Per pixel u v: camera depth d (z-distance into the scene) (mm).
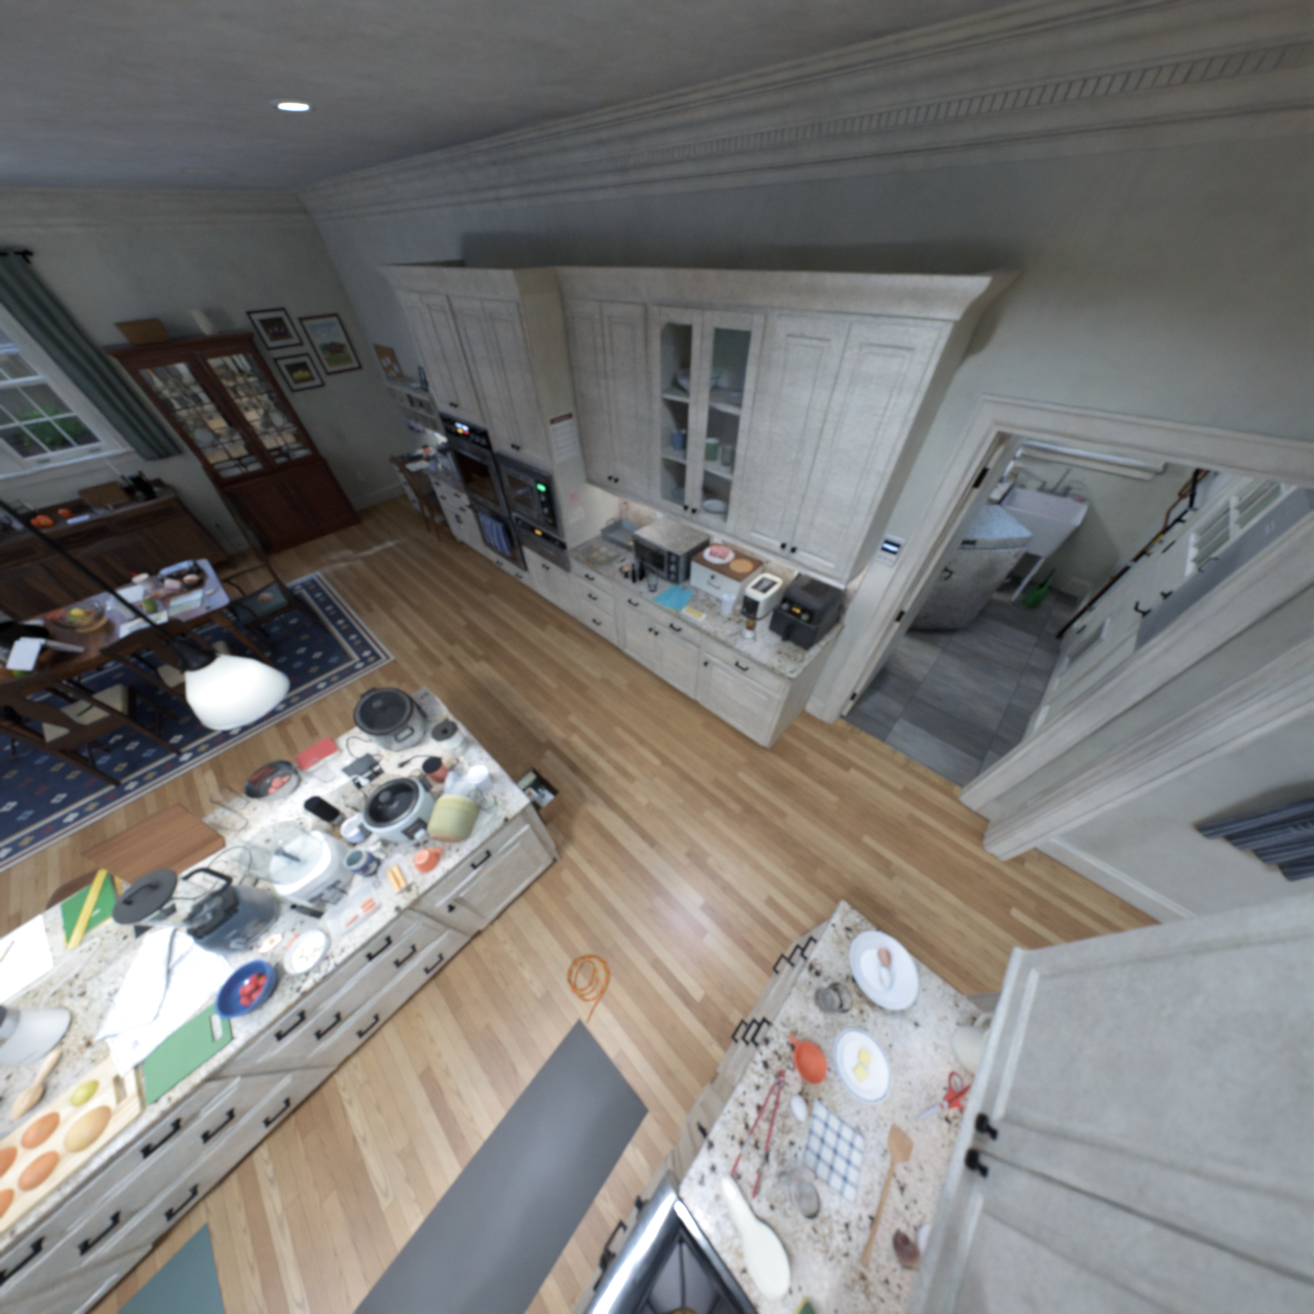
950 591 3481
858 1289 977
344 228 4013
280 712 3394
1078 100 1108
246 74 1204
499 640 3930
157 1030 1332
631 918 2315
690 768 2945
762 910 2324
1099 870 2314
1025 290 1372
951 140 1297
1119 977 733
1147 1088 587
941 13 1009
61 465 3933
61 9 844
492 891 2051
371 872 1606
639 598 2947
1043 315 1375
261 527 4896
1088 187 1191
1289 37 897
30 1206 1084
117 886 1624
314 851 1551
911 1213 1049
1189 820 1894
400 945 1697
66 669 2736
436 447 4401
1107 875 2298
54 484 3983
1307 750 1514
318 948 1467
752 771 2916
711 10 951
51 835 2732
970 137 1269
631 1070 1897
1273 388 1167
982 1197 717
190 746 3188
